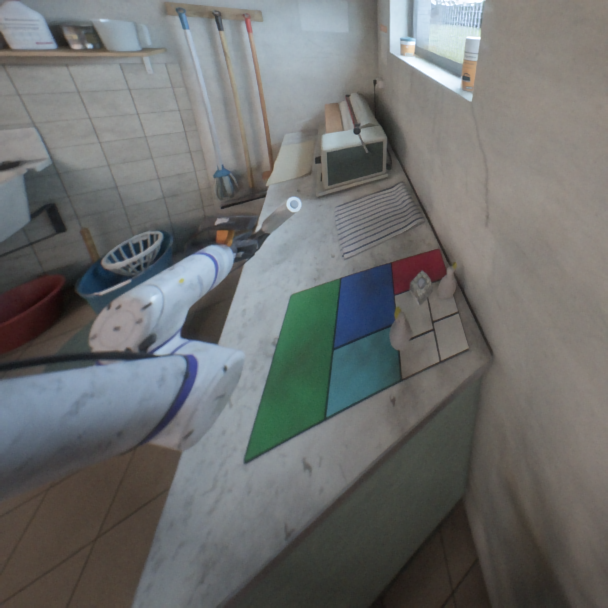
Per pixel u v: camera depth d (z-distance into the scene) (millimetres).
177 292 536
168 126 1513
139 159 1509
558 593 597
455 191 866
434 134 1003
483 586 878
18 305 1416
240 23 1503
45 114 1315
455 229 888
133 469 1033
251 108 1663
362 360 691
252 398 636
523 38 525
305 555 586
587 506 506
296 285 846
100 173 1462
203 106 1552
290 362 686
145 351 491
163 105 1474
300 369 675
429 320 773
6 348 1319
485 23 640
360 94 1862
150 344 496
